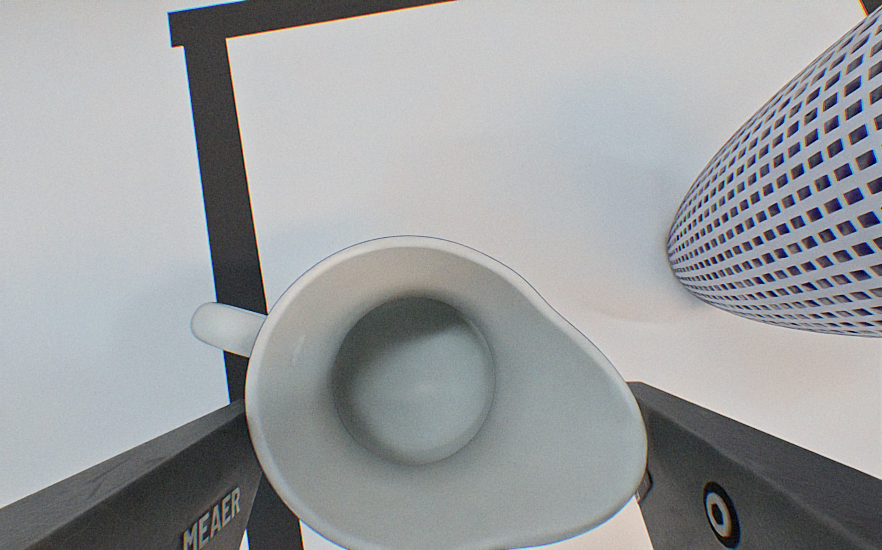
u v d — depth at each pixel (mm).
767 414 186
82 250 193
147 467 67
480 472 108
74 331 185
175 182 201
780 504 51
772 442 65
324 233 197
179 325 187
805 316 128
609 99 216
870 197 90
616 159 210
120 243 194
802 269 114
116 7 219
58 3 219
